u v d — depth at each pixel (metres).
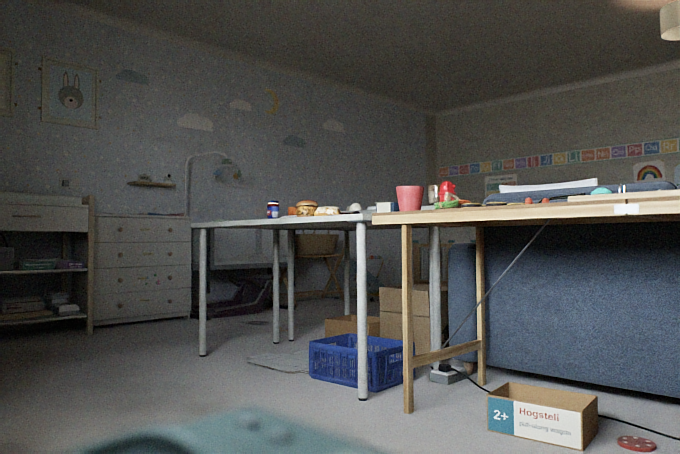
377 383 2.233
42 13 4.069
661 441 1.677
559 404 1.830
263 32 4.781
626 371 2.006
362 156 6.599
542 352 2.232
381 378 2.265
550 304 2.212
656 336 1.938
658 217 1.581
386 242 6.873
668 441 1.677
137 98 4.579
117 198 4.430
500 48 5.217
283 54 5.343
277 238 3.361
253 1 4.166
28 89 3.984
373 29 4.730
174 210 4.790
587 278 2.111
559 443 1.640
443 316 2.900
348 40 4.984
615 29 4.767
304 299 5.833
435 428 1.808
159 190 4.695
